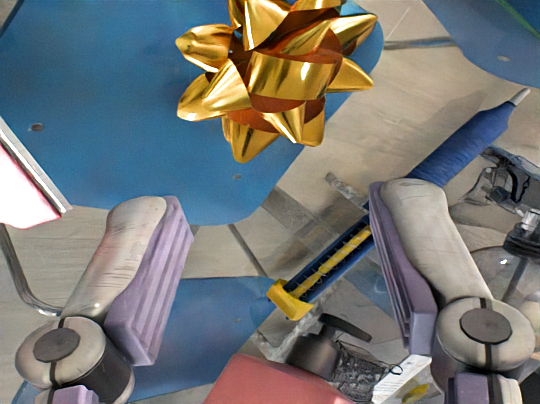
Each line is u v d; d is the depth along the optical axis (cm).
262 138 17.7
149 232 9.1
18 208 16.1
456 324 6.6
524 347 6.2
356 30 17.1
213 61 16.3
